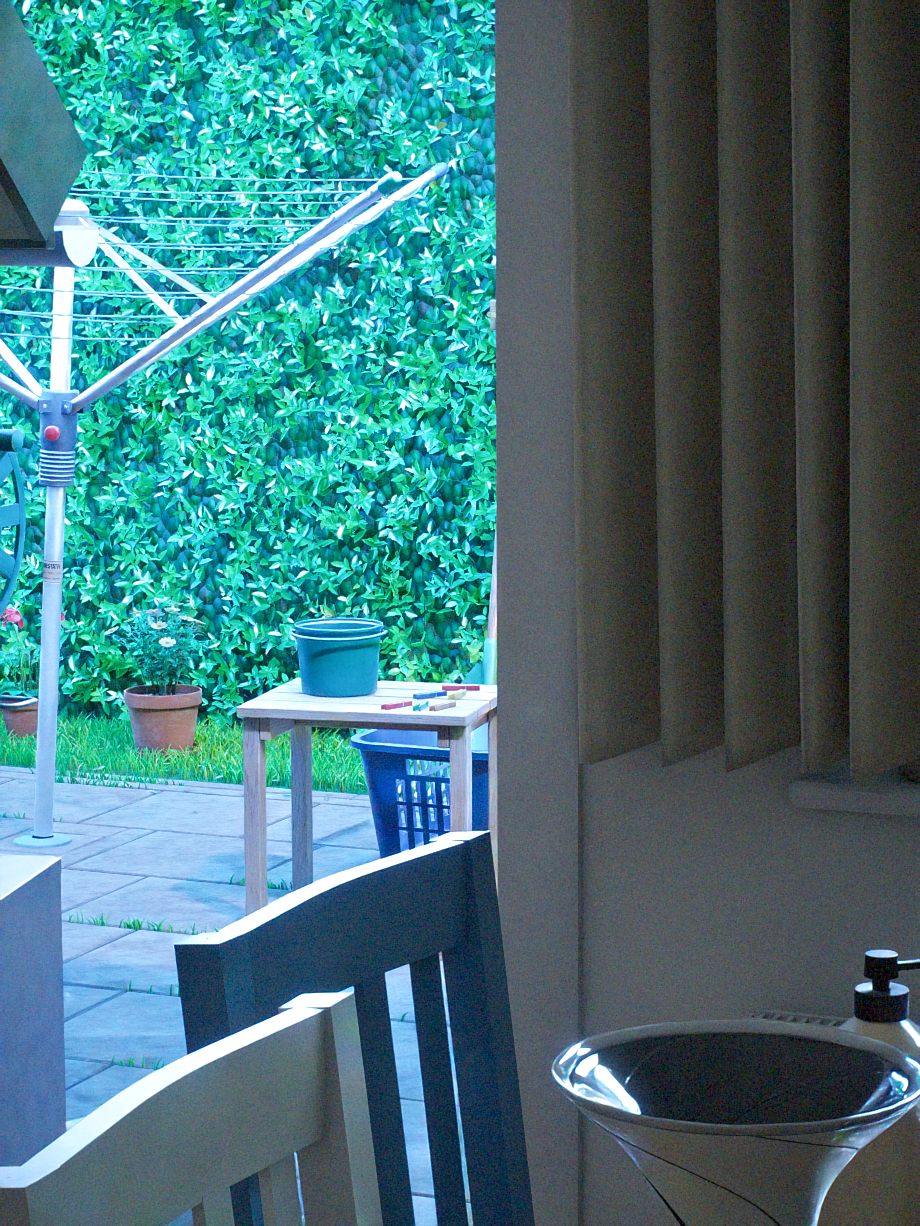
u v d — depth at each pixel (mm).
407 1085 4641
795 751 2496
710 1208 1128
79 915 5757
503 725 2587
